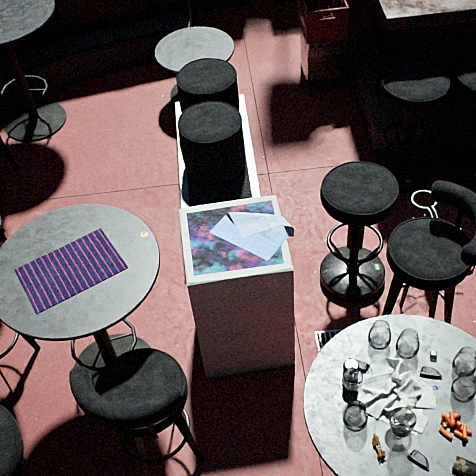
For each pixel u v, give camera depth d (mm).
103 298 3106
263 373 3887
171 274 4389
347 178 3731
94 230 3379
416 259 3342
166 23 5823
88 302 3097
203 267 3300
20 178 5061
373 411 2583
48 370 3989
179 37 5370
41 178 5047
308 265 4366
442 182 3381
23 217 4801
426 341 2775
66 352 4060
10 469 2679
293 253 4437
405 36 4795
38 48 5703
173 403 2828
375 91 5157
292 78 5630
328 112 5323
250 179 4542
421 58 4719
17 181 5042
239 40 6030
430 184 4757
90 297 3115
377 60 5414
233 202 3567
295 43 5947
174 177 4963
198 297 3326
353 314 4105
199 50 5238
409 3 4234
